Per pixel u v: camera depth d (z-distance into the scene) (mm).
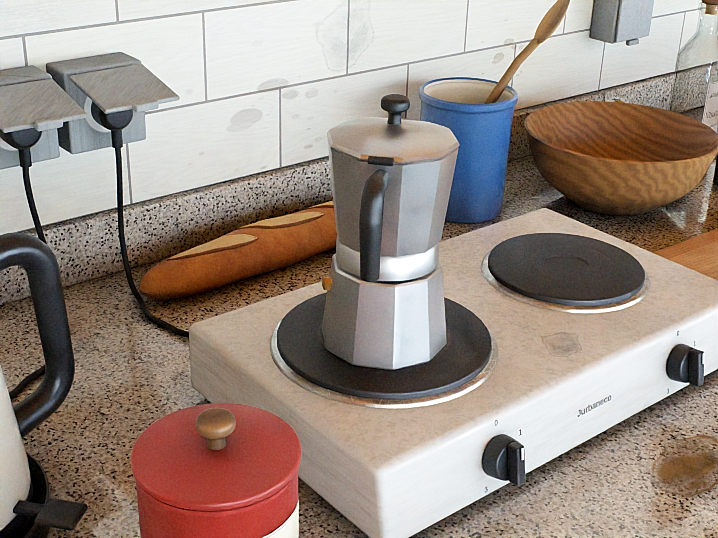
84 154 1065
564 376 821
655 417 904
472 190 1255
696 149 1347
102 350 981
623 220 1303
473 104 1204
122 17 1036
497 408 777
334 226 1178
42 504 714
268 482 597
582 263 992
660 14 1611
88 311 1050
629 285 947
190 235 1174
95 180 1084
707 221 1308
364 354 800
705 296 953
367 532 735
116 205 1111
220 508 582
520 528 766
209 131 1153
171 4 1065
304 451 777
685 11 1651
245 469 605
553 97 1517
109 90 956
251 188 1205
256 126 1192
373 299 783
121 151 1091
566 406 822
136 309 1056
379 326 790
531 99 1487
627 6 1469
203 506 580
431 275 794
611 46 1561
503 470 764
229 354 839
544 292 930
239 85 1156
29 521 734
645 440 872
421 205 753
